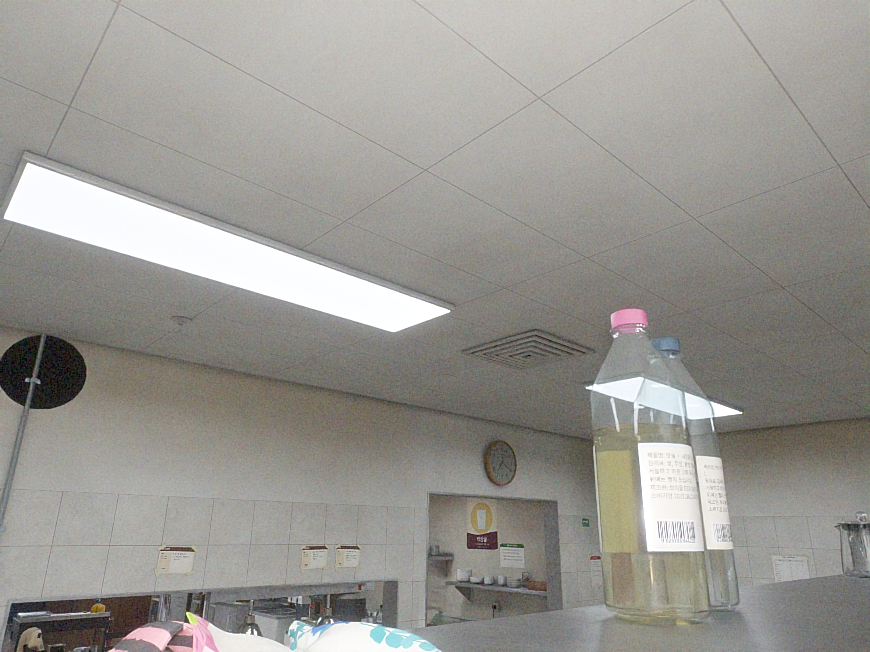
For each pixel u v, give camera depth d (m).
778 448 4.054
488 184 1.283
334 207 1.384
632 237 1.503
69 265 1.716
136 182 1.295
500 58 0.940
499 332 2.238
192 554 2.535
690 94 1.011
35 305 2.034
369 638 0.314
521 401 3.422
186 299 1.960
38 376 2.298
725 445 4.317
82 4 0.854
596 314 2.038
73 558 2.243
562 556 4.239
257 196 1.343
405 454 3.462
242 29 0.893
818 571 3.729
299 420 3.035
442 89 1.008
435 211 1.395
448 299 1.925
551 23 0.874
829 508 3.761
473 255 1.615
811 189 1.283
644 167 1.215
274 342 2.401
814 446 3.899
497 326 2.173
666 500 0.553
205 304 2.001
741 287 1.797
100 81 1.002
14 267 1.735
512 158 1.192
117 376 2.492
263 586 2.711
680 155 1.174
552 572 4.226
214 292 1.897
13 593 2.099
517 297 1.900
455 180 1.270
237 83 1.002
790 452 3.995
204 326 2.222
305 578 2.864
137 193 1.321
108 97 1.039
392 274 1.743
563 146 1.152
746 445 4.211
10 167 1.248
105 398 2.442
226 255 1.577
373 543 3.174
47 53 0.944
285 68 0.967
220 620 8.103
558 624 0.520
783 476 3.994
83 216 1.389
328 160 1.208
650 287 1.807
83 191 1.284
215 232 1.455
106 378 2.461
